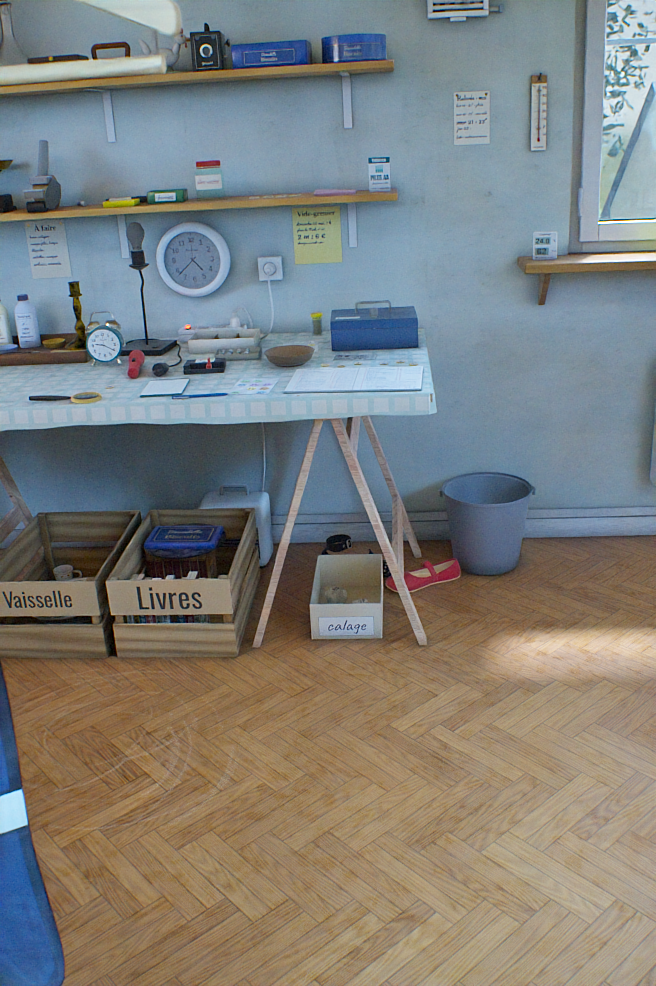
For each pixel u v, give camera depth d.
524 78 2.679
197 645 2.582
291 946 1.656
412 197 2.824
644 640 2.553
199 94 2.751
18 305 2.908
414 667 2.492
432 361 3.009
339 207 2.847
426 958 1.616
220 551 3.019
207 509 2.967
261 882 1.804
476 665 2.484
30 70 0.551
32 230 2.930
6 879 0.861
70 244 2.941
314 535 3.255
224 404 2.287
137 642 2.591
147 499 3.253
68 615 2.573
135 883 1.816
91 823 1.984
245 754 2.182
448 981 1.569
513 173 2.779
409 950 1.634
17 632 2.605
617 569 2.955
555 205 2.805
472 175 2.789
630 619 2.662
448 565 2.984
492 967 1.590
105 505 3.272
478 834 1.896
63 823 1.987
